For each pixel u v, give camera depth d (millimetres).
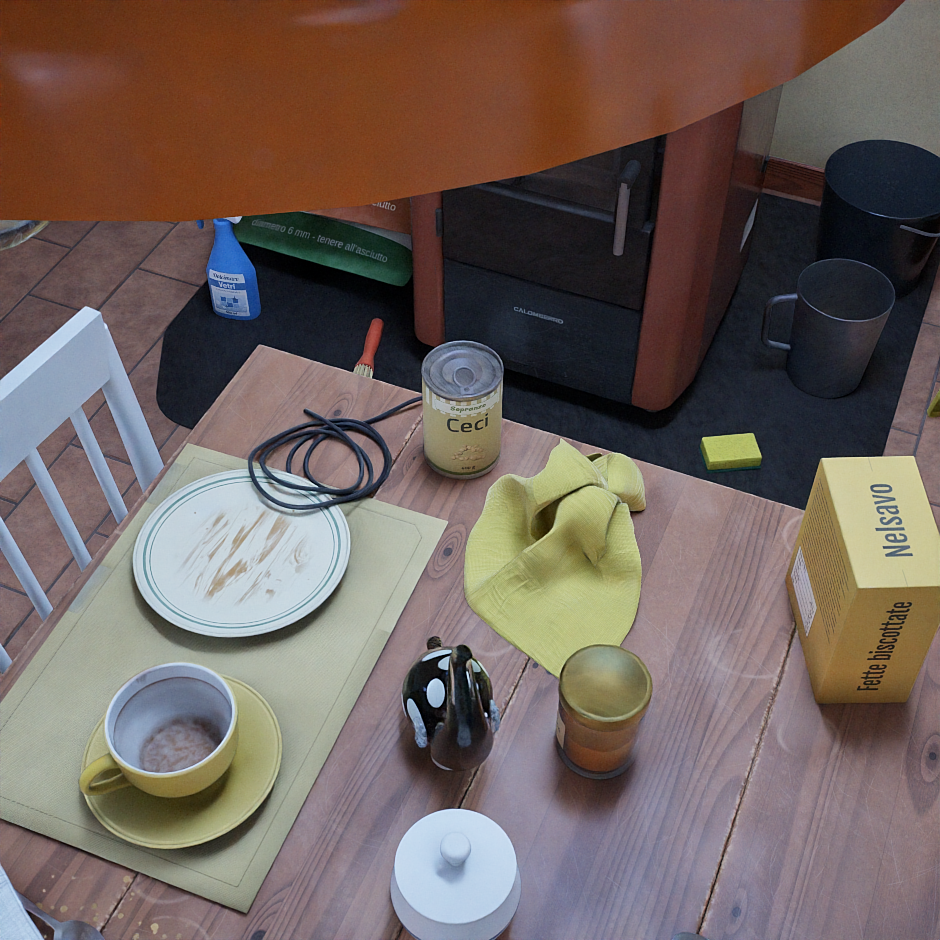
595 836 1028
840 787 1057
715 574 1197
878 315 2354
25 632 2061
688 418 2366
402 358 2466
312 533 1206
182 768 1040
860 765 1070
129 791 1034
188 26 204
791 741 1084
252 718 1071
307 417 1325
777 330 2521
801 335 2329
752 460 2267
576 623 1151
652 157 1945
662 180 1962
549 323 2256
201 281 2615
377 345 2464
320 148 219
